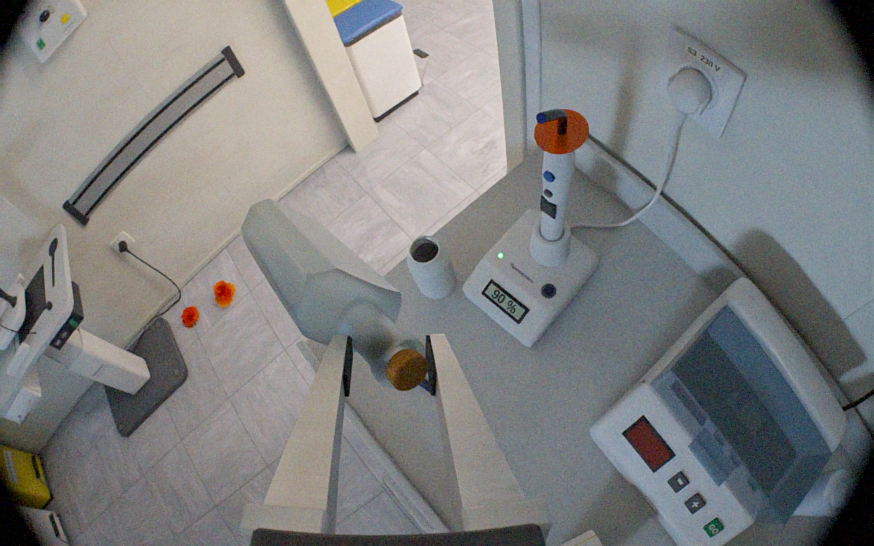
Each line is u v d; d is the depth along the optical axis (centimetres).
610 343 47.8
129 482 136.2
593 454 42.9
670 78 31.9
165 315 167.6
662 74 34.9
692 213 45.9
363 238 164.8
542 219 44.3
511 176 59.8
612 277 51.1
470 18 214.6
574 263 49.0
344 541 8.5
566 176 36.0
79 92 88.6
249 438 138.7
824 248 28.8
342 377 17.8
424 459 46.1
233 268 170.5
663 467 35.2
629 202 53.0
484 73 192.4
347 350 19.7
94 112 97.1
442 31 212.7
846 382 31.8
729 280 43.6
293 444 13.5
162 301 167.6
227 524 125.2
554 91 53.7
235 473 133.6
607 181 54.3
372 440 46.8
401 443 47.3
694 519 32.2
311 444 13.6
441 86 193.0
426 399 49.1
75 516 130.1
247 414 142.7
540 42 48.2
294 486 11.7
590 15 38.4
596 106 48.8
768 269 38.5
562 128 32.0
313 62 137.6
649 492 35.7
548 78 52.7
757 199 34.8
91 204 114.3
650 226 52.2
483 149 172.8
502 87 61.2
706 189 41.3
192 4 98.4
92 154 105.2
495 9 48.5
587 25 39.9
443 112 185.3
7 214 87.5
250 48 124.3
